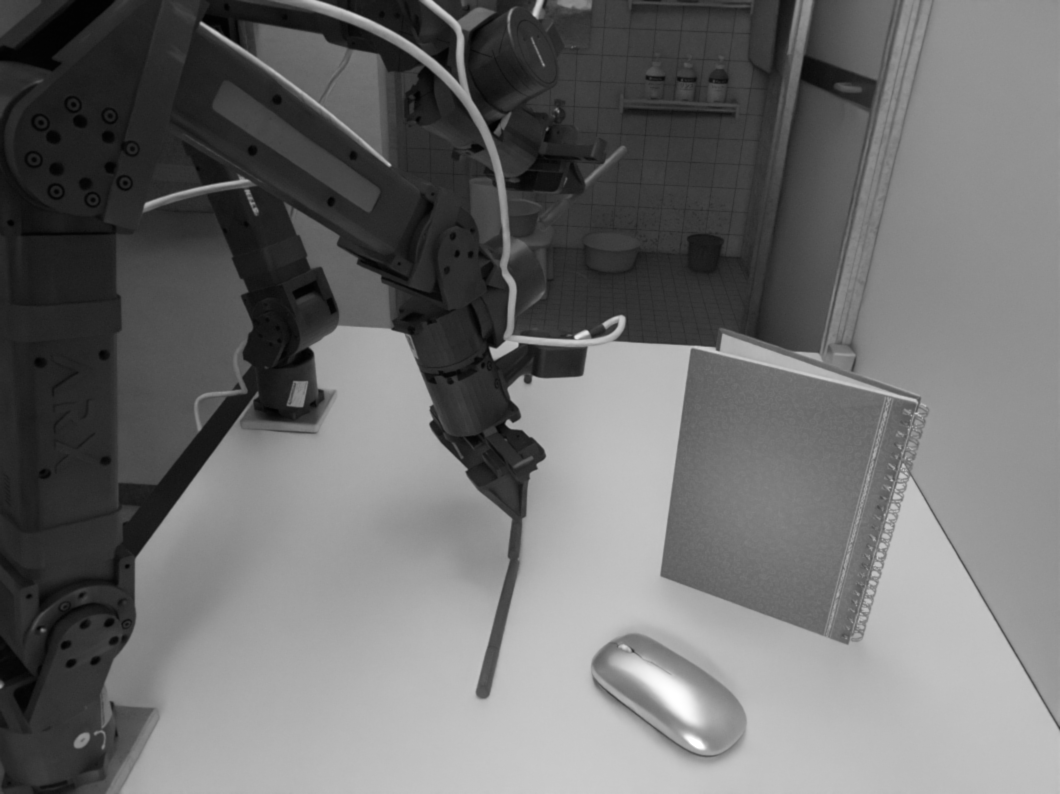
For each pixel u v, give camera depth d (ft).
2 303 1.344
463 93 1.682
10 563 1.547
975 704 2.018
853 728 1.944
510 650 2.113
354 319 5.936
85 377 1.447
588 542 2.494
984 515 2.363
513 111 2.348
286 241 2.768
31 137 1.216
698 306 10.842
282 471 2.760
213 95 1.442
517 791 1.772
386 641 2.126
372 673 2.035
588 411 3.169
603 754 1.858
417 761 1.827
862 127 5.649
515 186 2.590
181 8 1.298
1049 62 2.182
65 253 1.354
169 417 6.424
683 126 11.716
